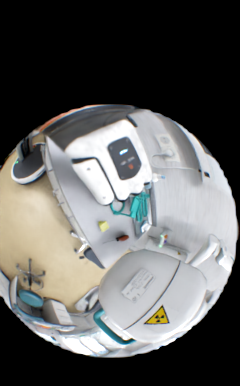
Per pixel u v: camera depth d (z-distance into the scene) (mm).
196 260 224
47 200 765
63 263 1123
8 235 454
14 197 424
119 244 397
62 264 1115
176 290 57
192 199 243
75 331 820
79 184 206
